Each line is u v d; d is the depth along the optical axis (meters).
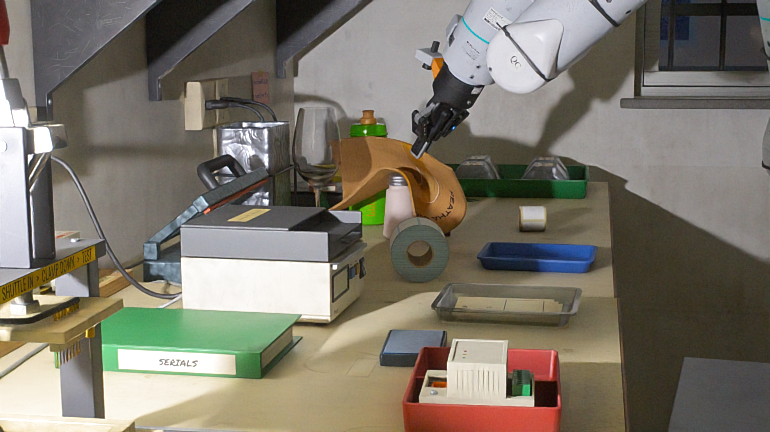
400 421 0.991
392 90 2.852
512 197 2.523
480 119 2.827
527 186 2.509
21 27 1.519
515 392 0.947
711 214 2.770
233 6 1.895
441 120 1.940
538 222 2.098
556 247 1.880
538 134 2.809
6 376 1.124
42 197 0.835
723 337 2.811
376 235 2.085
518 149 2.823
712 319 2.808
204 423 0.989
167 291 1.477
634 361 2.856
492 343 0.997
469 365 0.938
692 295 2.807
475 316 1.317
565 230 2.124
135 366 1.131
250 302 1.311
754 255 2.768
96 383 0.924
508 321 1.320
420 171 2.077
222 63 2.335
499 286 1.678
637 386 2.864
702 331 2.817
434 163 1.979
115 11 1.514
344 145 2.108
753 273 2.775
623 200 2.800
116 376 1.122
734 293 2.790
